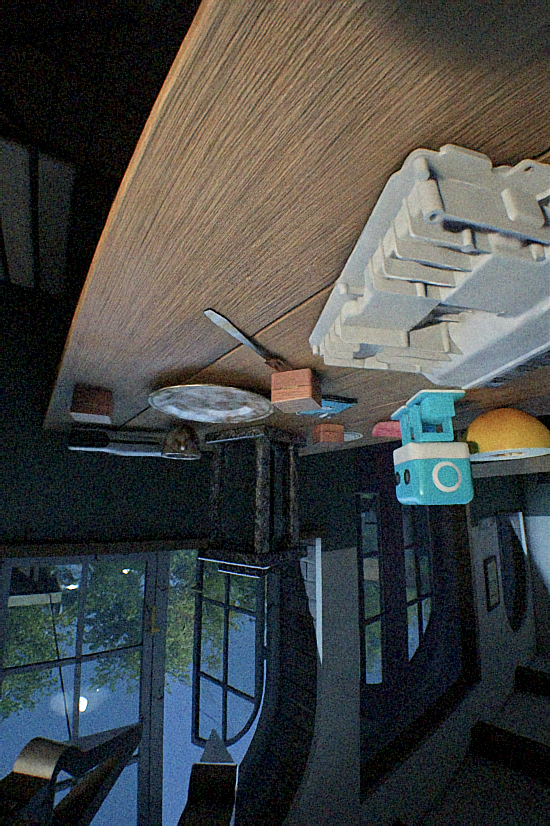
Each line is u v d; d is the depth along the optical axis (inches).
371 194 6.53
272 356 14.32
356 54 4.14
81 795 5.08
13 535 27.61
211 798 4.18
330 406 20.76
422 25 3.74
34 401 30.88
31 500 29.15
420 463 18.04
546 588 131.09
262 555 23.87
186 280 9.33
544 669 113.90
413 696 78.76
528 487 144.68
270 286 9.63
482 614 92.58
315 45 4.05
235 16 3.72
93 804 5.01
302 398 15.24
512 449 18.83
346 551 57.01
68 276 35.11
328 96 4.73
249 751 49.20
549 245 6.23
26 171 16.26
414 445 18.48
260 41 4.00
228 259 8.51
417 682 81.16
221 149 5.62
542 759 64.10
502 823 54.44
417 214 6.04
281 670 54.71
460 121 4.96
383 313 9.48
